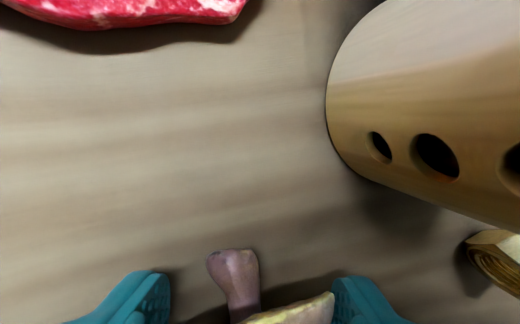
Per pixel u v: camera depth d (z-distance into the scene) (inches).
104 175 3.45
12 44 3.02
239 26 3.50
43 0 2.68
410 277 5.33
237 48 3.55
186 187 3.76
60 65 3.11
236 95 3.67
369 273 5.03
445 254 5.44
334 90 3.70
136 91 3.34
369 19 3.50
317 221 4.48
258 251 4.29
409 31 2.60
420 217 5.07
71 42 3.10
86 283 3.69
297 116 3.98
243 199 4.03
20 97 3.10
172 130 3.55
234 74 3.61
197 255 4.03
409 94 2.48
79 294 3.70
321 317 2.85
